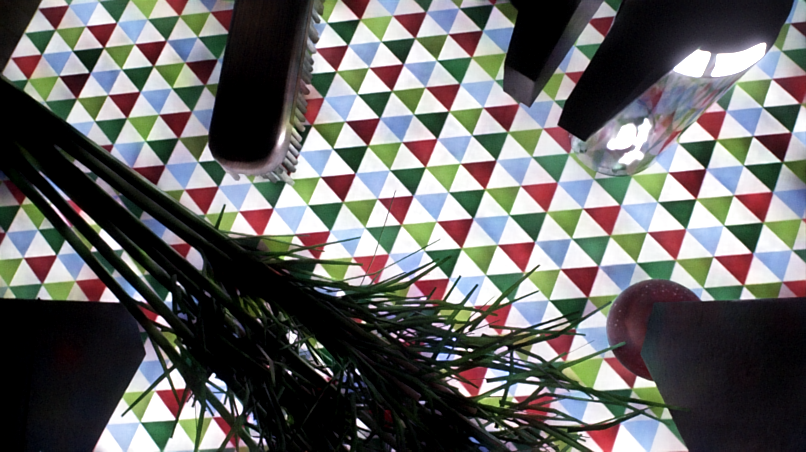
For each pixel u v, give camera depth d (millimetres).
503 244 406
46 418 74
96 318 86
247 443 90
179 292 91
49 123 92
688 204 401
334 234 417
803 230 392
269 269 89
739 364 72
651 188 406
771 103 410
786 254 390
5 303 66
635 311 344
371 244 413
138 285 89
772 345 66
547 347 390
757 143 406
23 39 468
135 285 89
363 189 422
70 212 91
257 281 87
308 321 86
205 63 451
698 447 82
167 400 403
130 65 456
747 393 70
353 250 413
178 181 434
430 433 80
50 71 460
